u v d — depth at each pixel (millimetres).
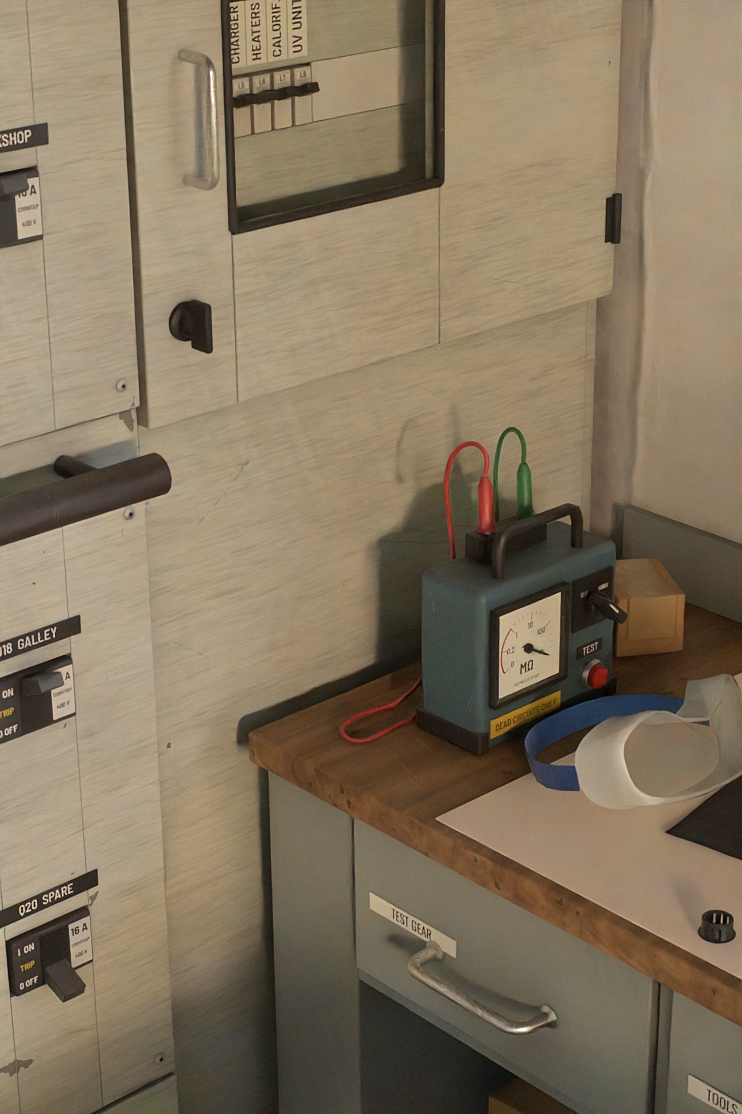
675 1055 1554
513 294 1900
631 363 2027
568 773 1691
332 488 1851
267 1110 2023
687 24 1873
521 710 1788
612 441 2072
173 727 1807
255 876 1923
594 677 1821
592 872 1607
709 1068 1531
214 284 1674
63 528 1646
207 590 1789
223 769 1859
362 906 1785
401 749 1784
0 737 1654
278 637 1859
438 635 1767
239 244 1679
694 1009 1526
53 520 1547
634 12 1912
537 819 1678
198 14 1592
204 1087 1956
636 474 2061
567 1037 1637
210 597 1793
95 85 1552
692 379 1978
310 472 1829
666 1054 1569
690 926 1540
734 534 1991
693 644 1958
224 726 1846
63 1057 1801
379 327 1804
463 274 1852
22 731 1666
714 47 1859
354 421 1846
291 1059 1937
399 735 1806
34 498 1540
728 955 1507
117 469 1586
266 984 1973
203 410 1702
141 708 1750
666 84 1908
